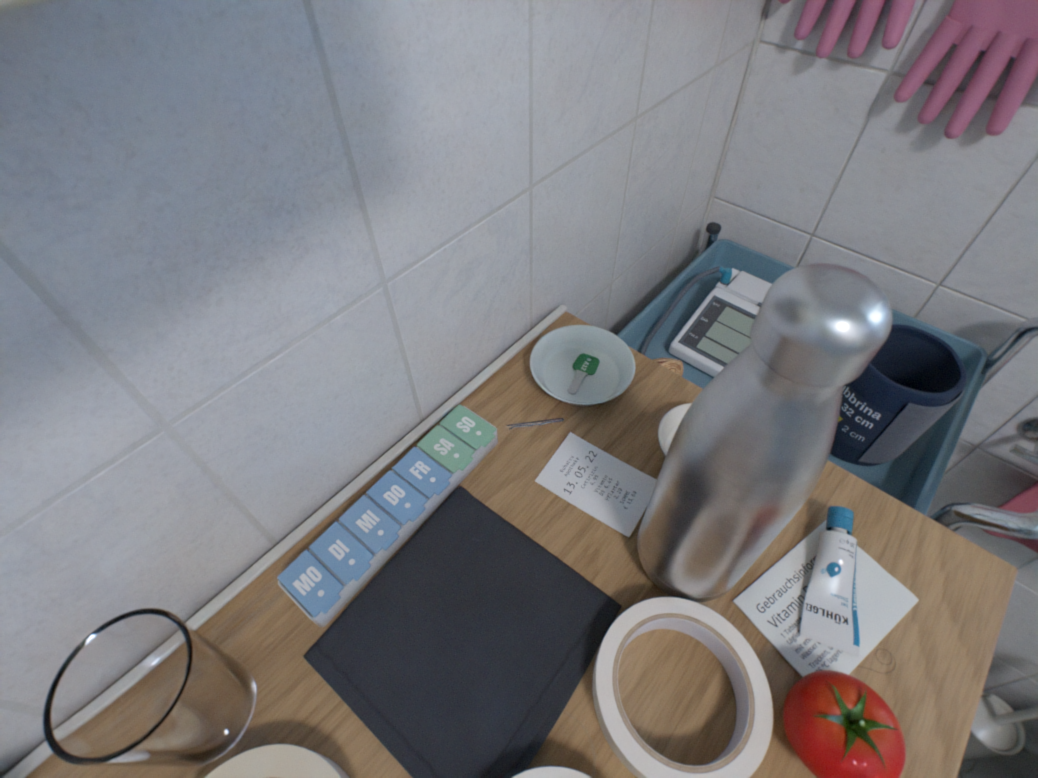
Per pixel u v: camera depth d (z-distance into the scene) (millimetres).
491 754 317
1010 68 491
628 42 433
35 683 310
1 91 179
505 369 515
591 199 515
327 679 347
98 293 232
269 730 332
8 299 209
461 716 330
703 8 494
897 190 609
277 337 316
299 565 373
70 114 195
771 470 236
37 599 284
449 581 383
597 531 409
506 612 369
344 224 312
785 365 203
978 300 621
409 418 467
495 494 431
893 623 360
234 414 320
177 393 285
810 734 290
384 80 284
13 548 260
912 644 353
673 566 332
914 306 671
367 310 361
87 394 250
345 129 282
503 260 454
